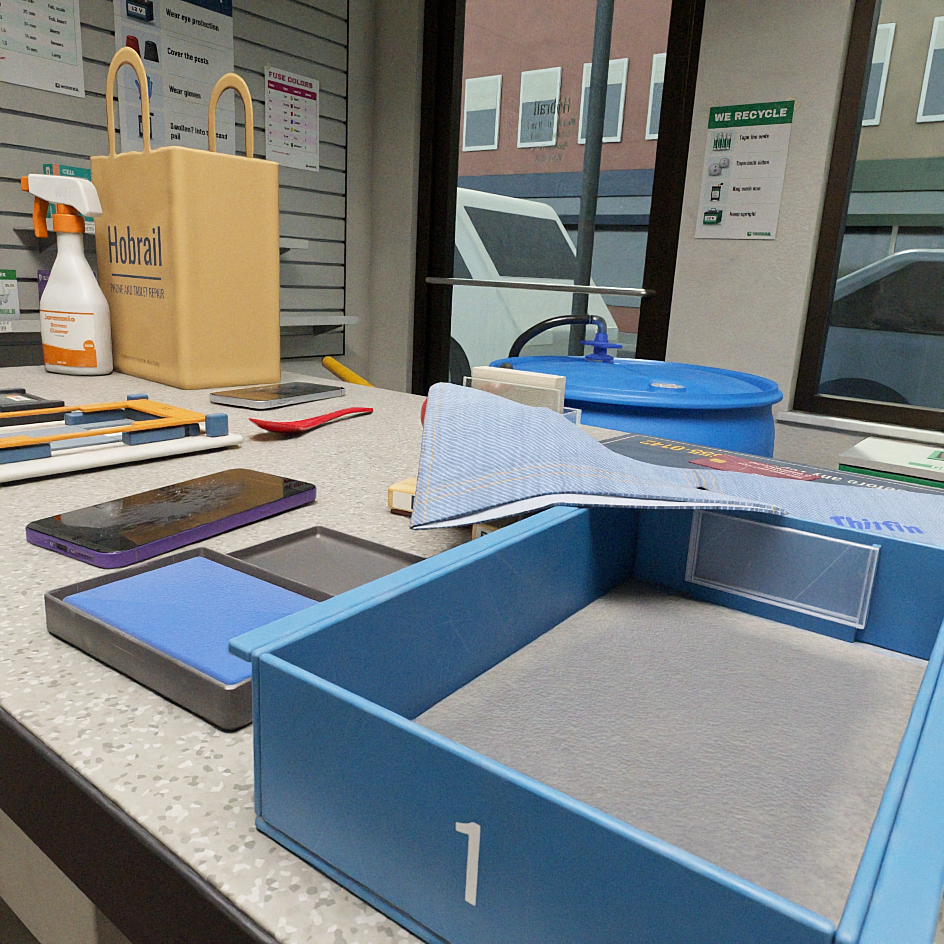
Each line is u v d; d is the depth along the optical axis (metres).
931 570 0.298
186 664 0.255
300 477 0.534
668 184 2.213
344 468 0.564
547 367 1.349
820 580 0.323
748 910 0.122
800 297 1.999
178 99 2.179
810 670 0.288
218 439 0.591
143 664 0.261
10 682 0.263
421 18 2.603
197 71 2.208
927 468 1.611
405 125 2.693
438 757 0.157
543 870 0.146
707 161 2.086
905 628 0.307
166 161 0.814
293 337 2.658
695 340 2.187
